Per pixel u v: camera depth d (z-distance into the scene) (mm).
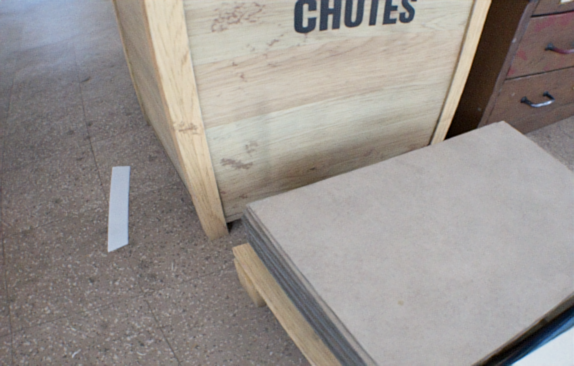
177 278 625
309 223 415
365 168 477
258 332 556
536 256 375
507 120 770
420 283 359
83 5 1875
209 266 644
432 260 378
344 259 382
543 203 434
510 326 315
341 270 372
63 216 716
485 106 684
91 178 796
